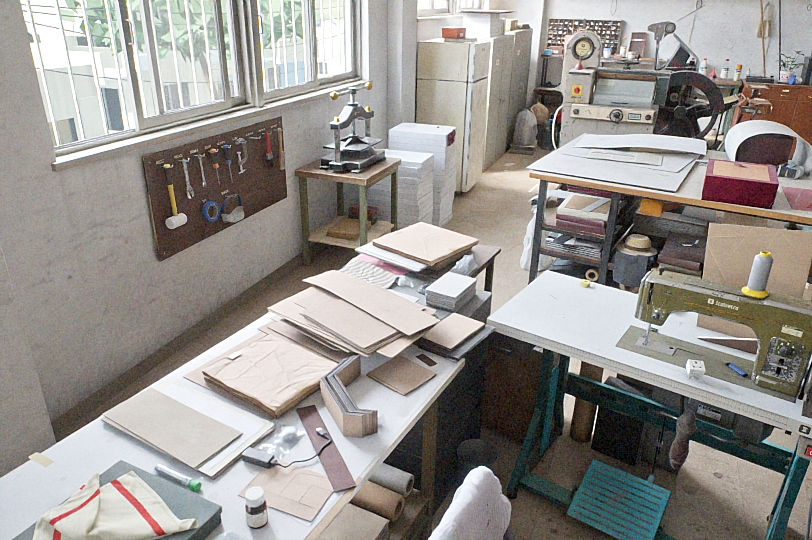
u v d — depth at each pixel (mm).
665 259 3363
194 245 3347
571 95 5708
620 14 8013
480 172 6392
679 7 7738
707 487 2489
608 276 3977
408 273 2527
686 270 3323
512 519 2318
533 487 2369
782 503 1984
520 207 5778
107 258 2800
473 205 5808
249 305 3867
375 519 1930
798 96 7214
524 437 2653
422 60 5667
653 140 4035
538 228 3661
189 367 1863
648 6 7860
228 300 3726
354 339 1850
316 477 1444
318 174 4079
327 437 1569
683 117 6281
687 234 3535
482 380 2514
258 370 1773
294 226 4307
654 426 2484
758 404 1746
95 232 2712
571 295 2367
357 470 1472
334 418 1633
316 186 4504
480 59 5663
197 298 3448
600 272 3552
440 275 2514
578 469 2571
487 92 6542
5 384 2276
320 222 4657
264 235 3973
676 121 6504
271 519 1330
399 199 4725
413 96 5630
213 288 3568
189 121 3231
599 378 2588
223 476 1446
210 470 1447
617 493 2282
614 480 2327
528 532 2263
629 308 2275
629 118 5502
